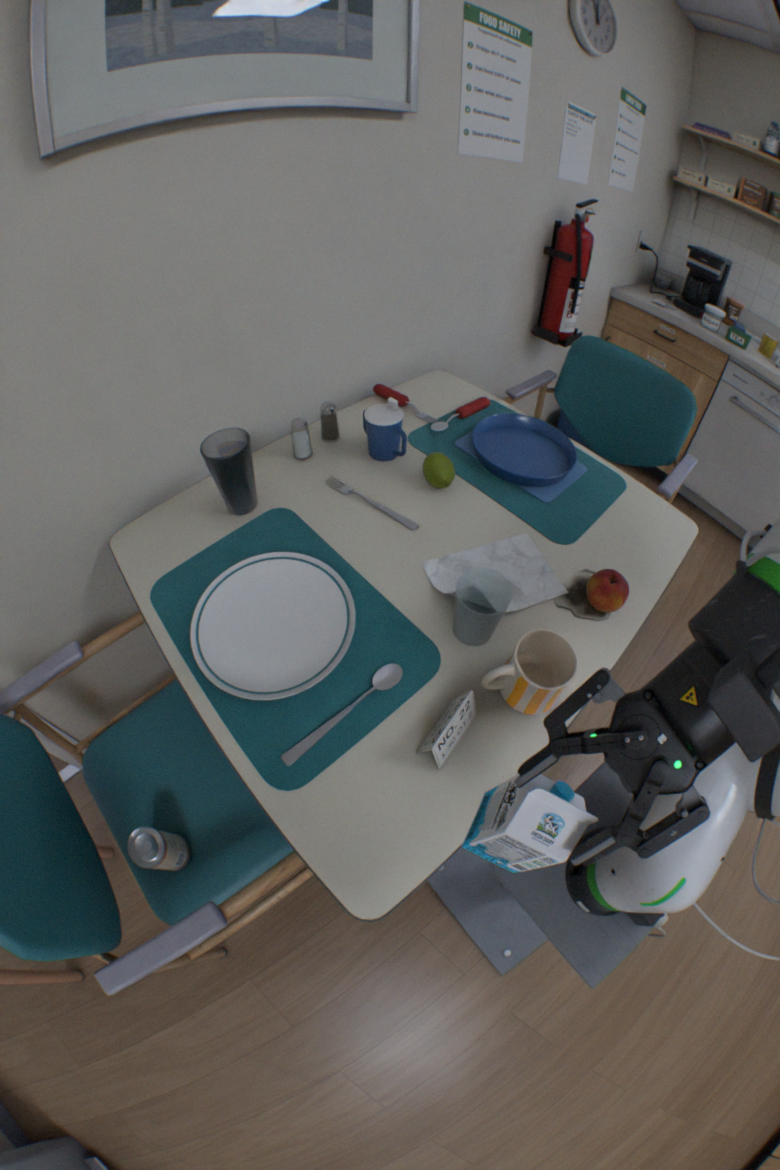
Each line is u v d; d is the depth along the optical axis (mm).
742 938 773
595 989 776
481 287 1084
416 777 510
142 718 817
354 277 812
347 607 637
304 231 666
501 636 634
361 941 907
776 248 1178
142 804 715
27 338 454
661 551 743
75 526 712
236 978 812
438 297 1008
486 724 553
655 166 1174
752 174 1011
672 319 1450
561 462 876
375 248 792
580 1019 722
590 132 860
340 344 912
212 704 559
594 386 1189
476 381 1361
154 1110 462
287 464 871
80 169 339
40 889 378
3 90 152
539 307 1330
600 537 760
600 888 471
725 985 684
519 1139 467
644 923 464
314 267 736
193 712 839
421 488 828
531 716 558
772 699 153
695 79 817
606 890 455
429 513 787
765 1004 582
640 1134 381
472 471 860
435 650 618
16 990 604
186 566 704
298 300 766
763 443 1429
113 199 409
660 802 459
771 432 1372
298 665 591
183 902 601
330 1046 704
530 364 1527
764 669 157
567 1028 709
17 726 578
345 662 605
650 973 776
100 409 624
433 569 707
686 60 717
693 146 1133
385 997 806
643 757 251
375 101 503
